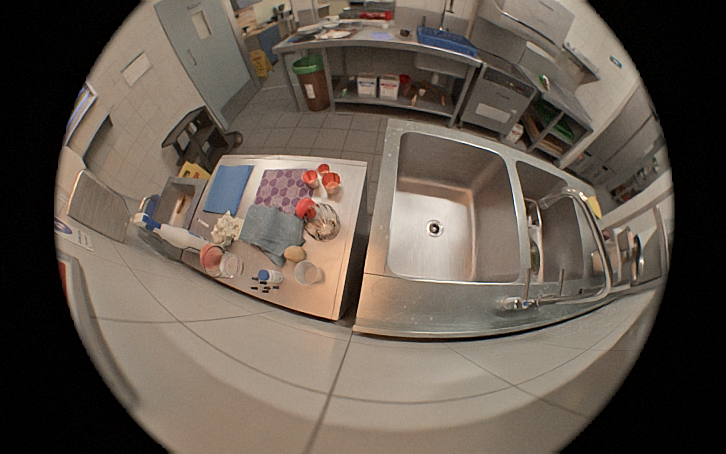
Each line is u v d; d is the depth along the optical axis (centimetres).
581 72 68.7
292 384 11.7
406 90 170.5
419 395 12.3
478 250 74.5
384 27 125.9
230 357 12.1
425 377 16.5
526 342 23.7
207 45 98.7
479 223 78.1
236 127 195.9
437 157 74.2
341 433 6.3
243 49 154.6
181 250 48.1
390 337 36.6
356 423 7.7
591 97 72.7
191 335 11.8
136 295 10.2
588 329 15.4
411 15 110.8
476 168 74.0
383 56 169.9
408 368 19.6
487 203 72.9
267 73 255.6
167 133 106.0
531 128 163.9
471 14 90.0
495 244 62.3
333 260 45.8
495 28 89.3
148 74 51.9
